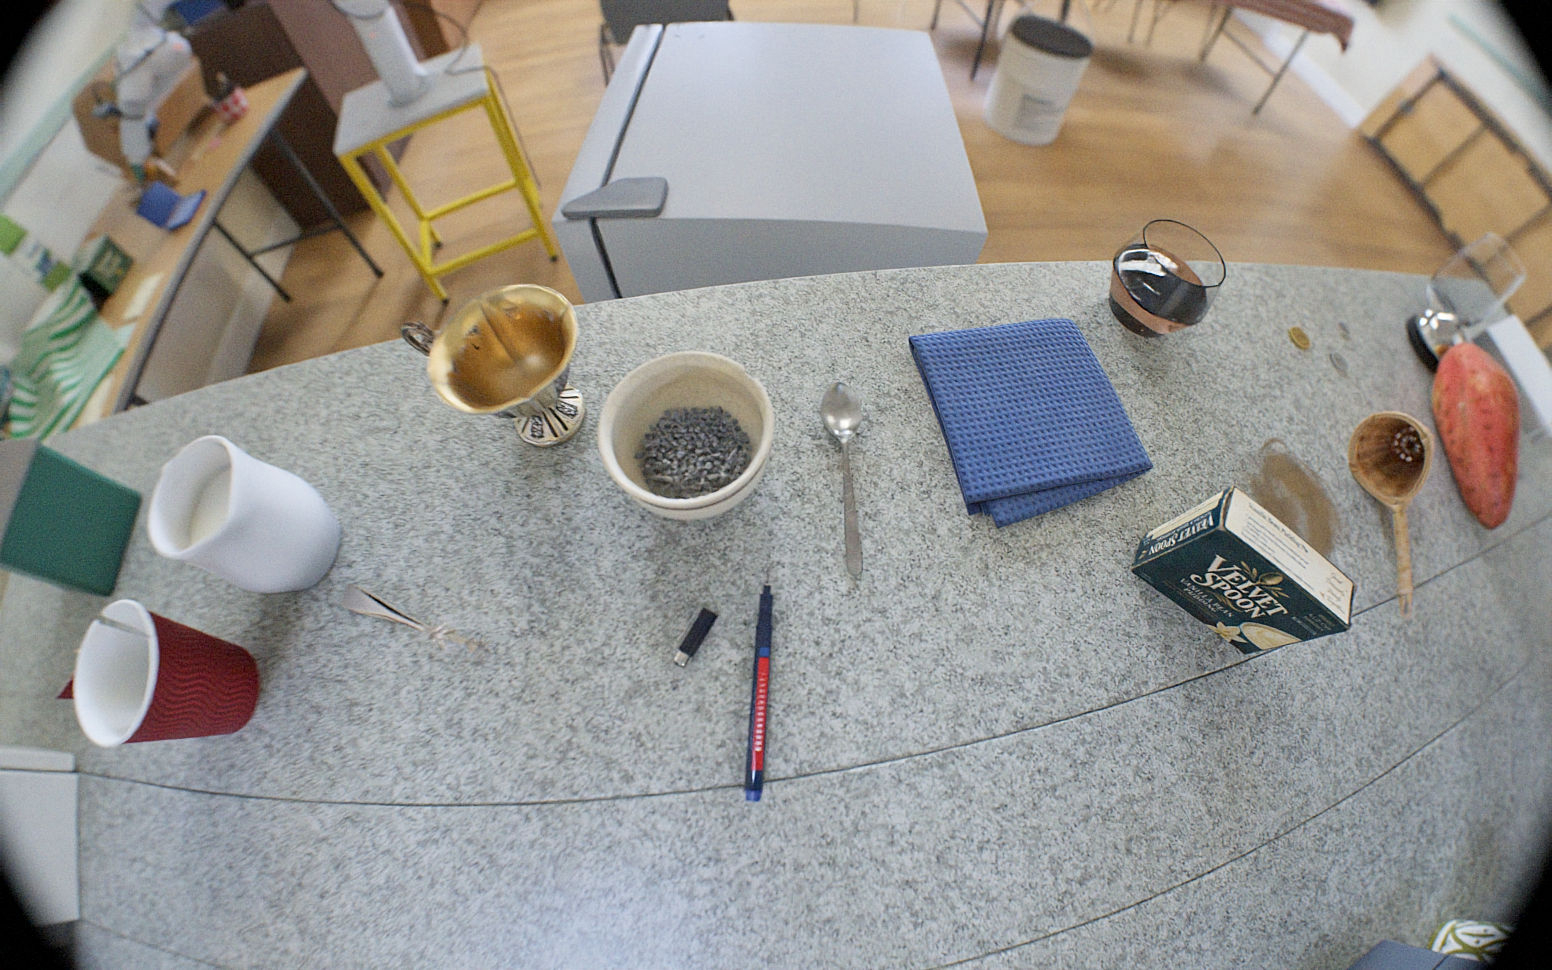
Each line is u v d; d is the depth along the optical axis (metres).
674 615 0.323
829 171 0.551
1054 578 0.331
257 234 1.546
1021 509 0.343
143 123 0.657
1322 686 0.295
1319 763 0.273
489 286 1.598
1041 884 0.258
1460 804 0.245
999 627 0.320
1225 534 0.252
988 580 0.331
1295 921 0.232
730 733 0.296
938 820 0.276
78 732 0.263
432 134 1.983
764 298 0.420
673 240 0.546
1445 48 1.580
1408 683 0.289
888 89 0.626
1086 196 1.803
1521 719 0.263
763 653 0.304
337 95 1.408
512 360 0.345
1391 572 0.326
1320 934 0.225
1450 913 0.210
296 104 1.329
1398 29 1.808
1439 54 1.631
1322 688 0.294
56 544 0.261
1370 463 0.362
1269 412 0.385
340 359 0.401
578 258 0.569
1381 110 2.075
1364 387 0.400
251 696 0.283
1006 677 0.307
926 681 0.307
